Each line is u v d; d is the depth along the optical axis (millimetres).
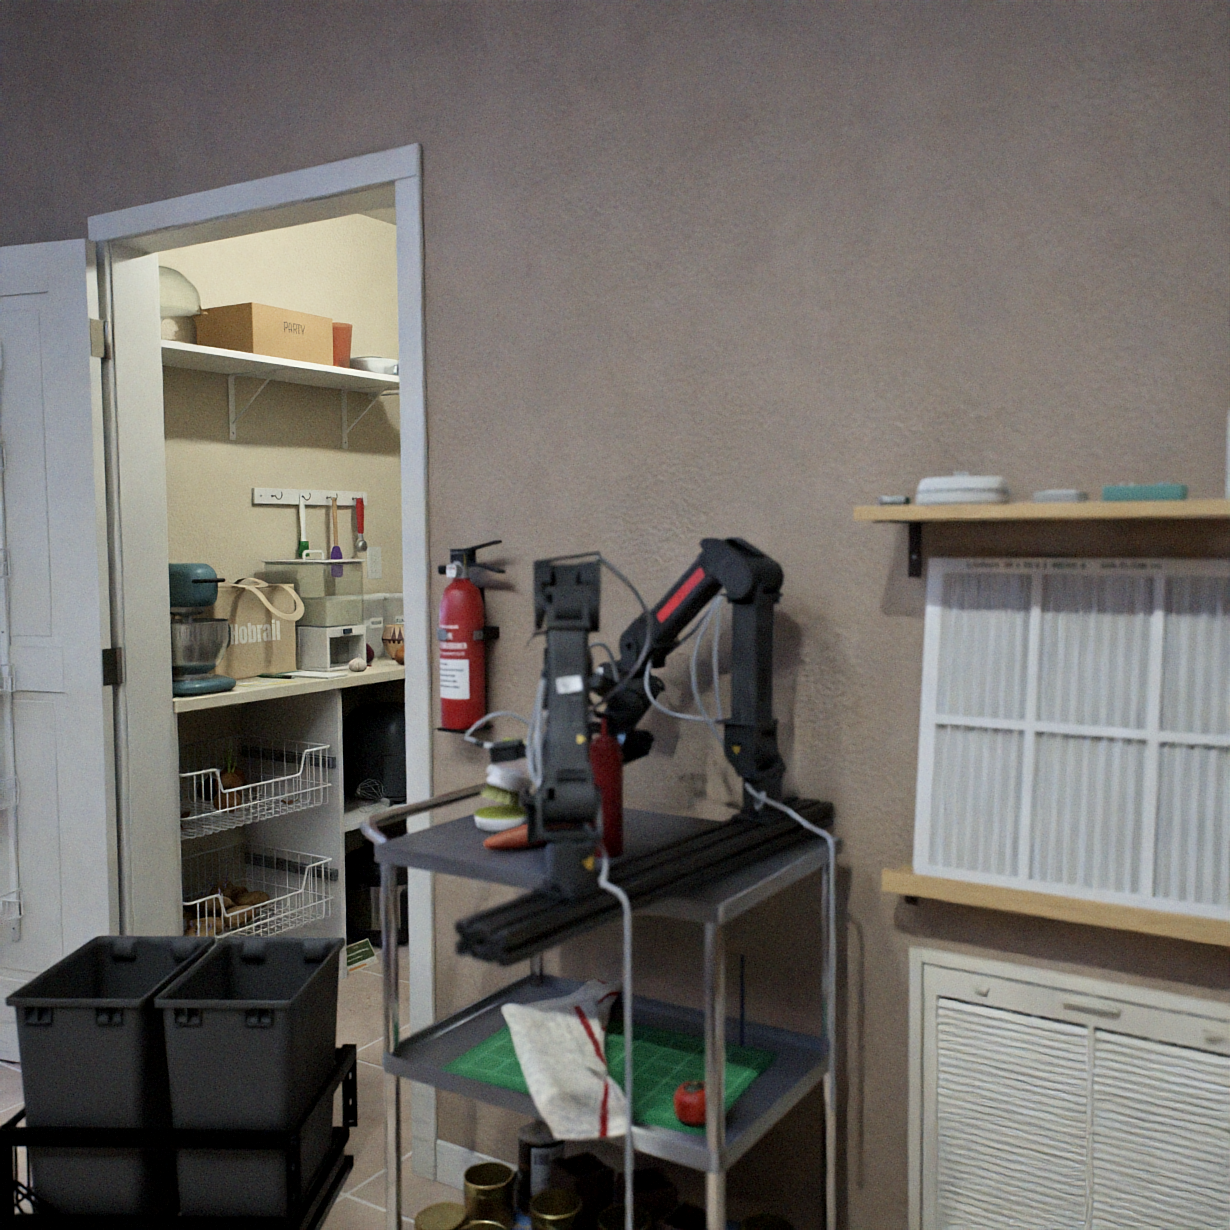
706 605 2132
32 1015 2257
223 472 3785
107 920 2978
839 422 1981
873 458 1954
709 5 2061
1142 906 1705
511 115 2290
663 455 2160
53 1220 2259
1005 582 1847
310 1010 2345
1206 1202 1750
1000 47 1814
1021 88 1802
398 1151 1948
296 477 4035
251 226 2776
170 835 3126
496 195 2320
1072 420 1790
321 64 2538
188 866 3722
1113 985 1796
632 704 2004
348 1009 3455
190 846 3726
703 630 1892
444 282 2400
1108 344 1758
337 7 2505
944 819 1861
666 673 2183
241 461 3843
